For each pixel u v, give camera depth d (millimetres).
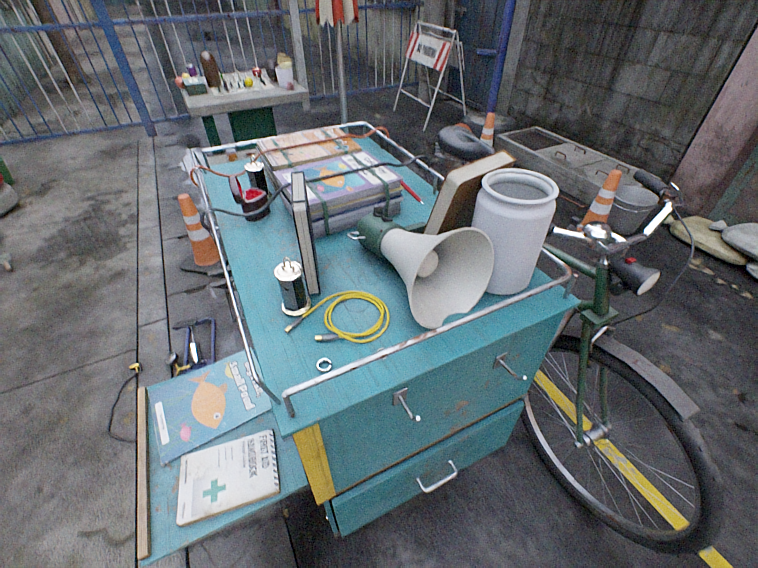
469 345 656
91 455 1433
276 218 983
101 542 1218
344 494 814
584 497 1245
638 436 1465
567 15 3072
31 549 1206
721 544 1195
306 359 637
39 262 2356
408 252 673
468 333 676
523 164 3279
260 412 925
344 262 838
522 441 1455
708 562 1159
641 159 2890
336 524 982
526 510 1274
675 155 2674
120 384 1671
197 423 905
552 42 3263
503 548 1193
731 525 1234
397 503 994
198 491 783
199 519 748
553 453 1360
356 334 666
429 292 730
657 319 1931
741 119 2294
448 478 945
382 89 4861
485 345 658
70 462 1414
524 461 1398
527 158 3218
